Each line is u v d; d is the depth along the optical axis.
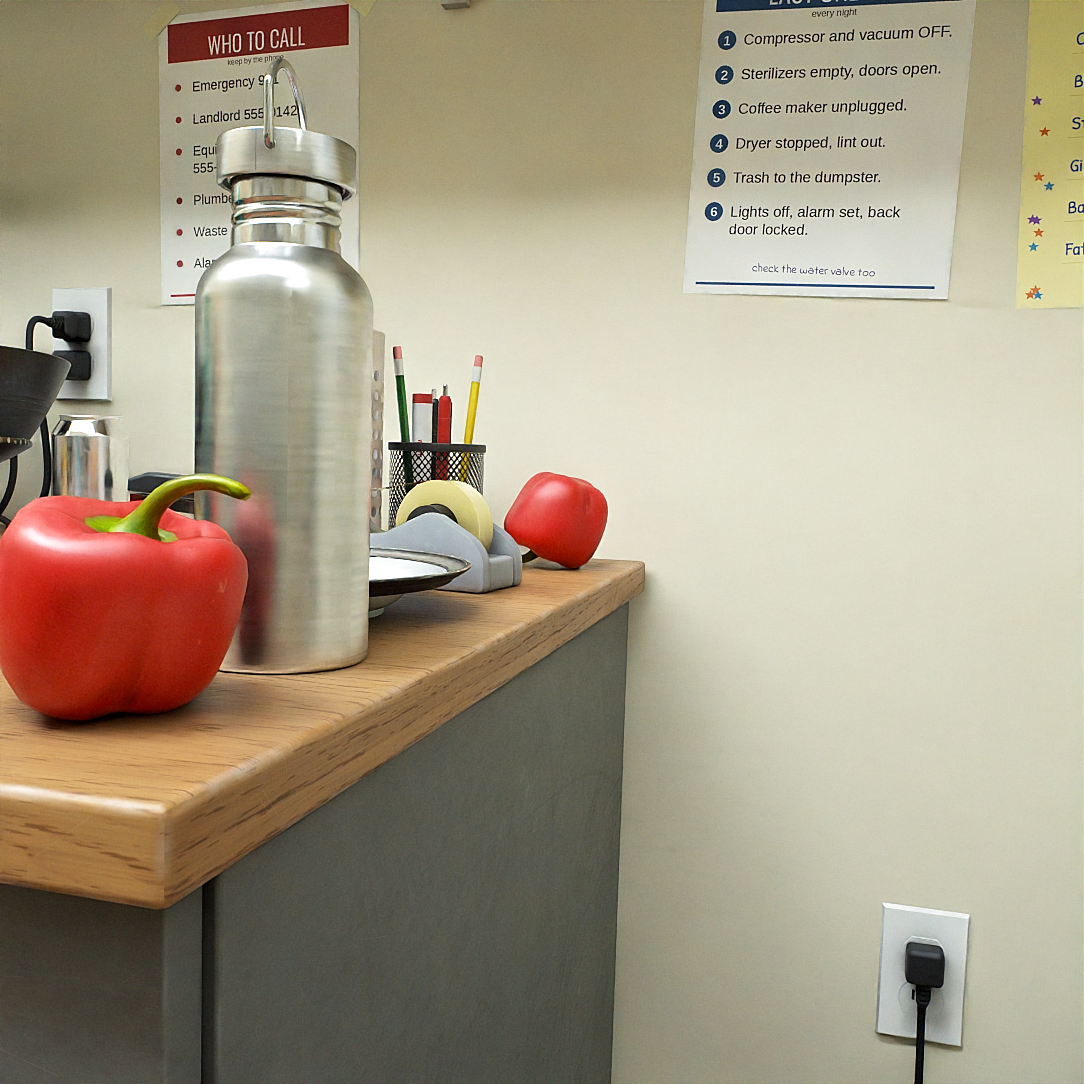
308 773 0.332
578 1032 0.794
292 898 0.346
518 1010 0.626
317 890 0.364
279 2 0.986
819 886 0.904
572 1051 0.777
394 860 0.429
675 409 0.911
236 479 0.409
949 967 0.874
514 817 0.596
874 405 0.866
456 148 0.949
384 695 0.390
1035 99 0.817
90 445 0.935
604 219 0.916
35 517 0.321
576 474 0.939
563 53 0.916
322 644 0.421
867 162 0.854
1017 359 0.834
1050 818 0.850
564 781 0.710
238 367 0.405
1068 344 0.823
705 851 0.930
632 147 0.906
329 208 0.426
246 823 0.297
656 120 0.898
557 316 0.934
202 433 0.418
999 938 0.867
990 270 0.835
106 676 0.323
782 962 0.917
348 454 0.424
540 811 0.652
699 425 0.906
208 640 0.340
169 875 0.264
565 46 0.915
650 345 0.913
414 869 0.451
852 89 0.853
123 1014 0.292
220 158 0.417
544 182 0.929
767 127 0.873
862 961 0.899
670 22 0.890
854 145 0.856
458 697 0.465
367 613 0.449
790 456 0.887
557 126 0.922
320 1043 0.372
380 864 0.415
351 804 0.387
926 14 0.834
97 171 1.052
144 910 0.287
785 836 0.909
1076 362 0.823
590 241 0.921
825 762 0.896
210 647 0.342
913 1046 0.892
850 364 0.869
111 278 1.056
